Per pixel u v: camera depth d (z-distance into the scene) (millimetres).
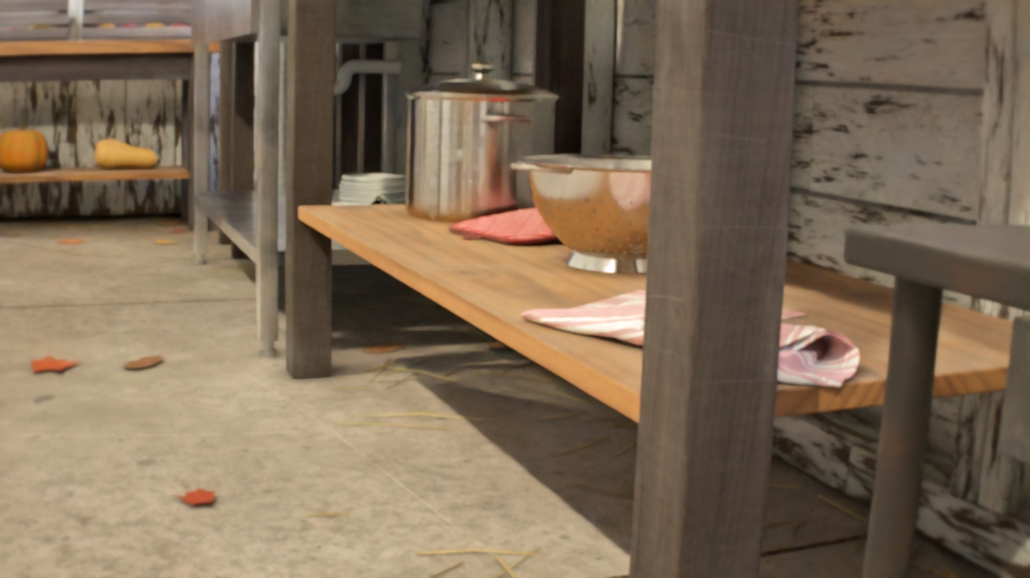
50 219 4240
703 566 787
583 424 1842
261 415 1837
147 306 2667
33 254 3393
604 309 1041
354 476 1569
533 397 1994
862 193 1626
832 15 1668
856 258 589
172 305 2688
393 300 2828
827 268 1712
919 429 587
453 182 1819
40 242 3644
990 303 1253
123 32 3805
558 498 1507
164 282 2984
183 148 4177
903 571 601
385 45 3361
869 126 1602
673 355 778
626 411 868
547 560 1305
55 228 3988
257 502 1454
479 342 2402
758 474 790
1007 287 485
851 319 1142
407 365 2193
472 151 1805
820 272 1438
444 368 2178
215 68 4283
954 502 1310
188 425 1766
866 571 611
